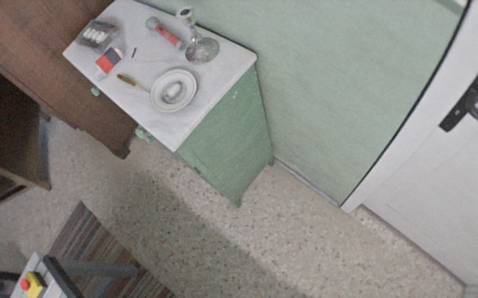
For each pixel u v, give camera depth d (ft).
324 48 1.629
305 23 1.550
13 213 5.506
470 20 0.718
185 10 1.932
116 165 5.319
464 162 1.721
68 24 2.876
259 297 4.064
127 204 4.998
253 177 4.270
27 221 5.335
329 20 1.388
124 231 4.830
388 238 3.972
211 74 2.219
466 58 0.877
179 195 4.875
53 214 5.246
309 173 3.973
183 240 4.593
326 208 4.347
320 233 4.235
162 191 4.957
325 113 2.302
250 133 3.219
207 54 2.264
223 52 2.277
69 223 5.079
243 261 4.309
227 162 3.178
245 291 4.135
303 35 1.663
